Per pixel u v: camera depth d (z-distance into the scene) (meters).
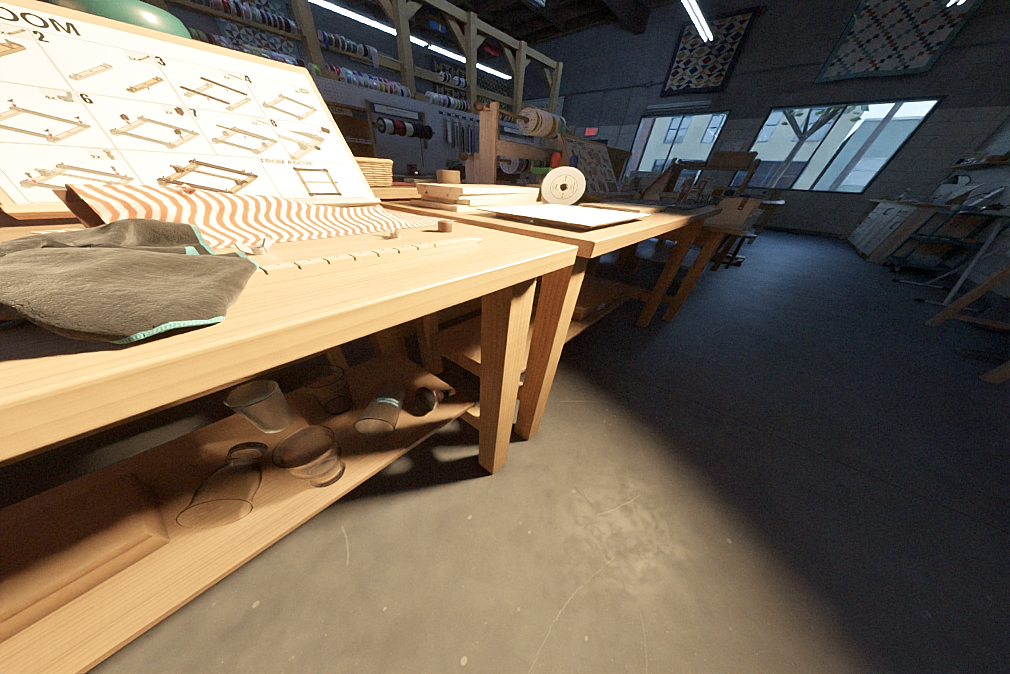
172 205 0.287
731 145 5.803
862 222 4.716
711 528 0.725
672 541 0.694
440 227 0.425
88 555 0.386
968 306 2.336
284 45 5.484
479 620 0.555
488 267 0.282
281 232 0.348
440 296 0.243
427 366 1.174
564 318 0.605
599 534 0.700
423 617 0.555
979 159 3.555
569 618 0.564
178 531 0.464
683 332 1.678
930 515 0.782
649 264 3.033
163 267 0.168
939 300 2.437
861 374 1.378
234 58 0.467
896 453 0.965
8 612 0.339
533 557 0.651
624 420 1.038
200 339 0.145
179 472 0.551
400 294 0.212
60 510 0.433
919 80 4.238
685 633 0.553
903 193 4.802
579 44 6.574
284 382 1.129
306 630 0.532
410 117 2.588
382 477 0.802
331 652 0.509
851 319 1.974
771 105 5.234
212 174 0.436
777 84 5.076
